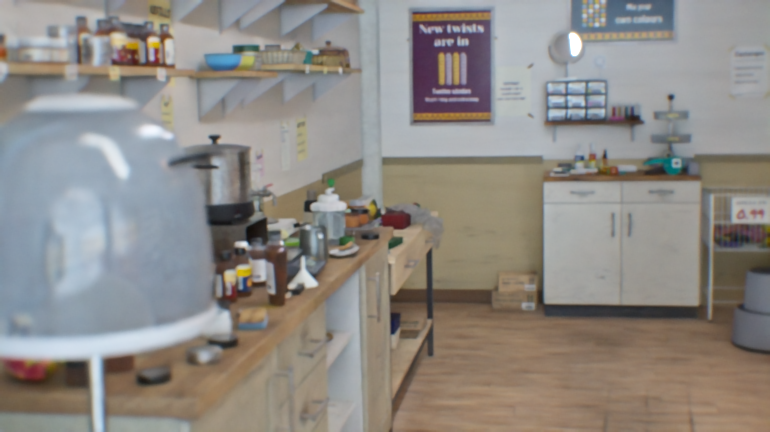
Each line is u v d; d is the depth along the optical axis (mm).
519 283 6541
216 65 3560
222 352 2131
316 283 2835
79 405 1852
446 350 5611
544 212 6241
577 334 5908
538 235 6694
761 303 5452
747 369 5125
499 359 5405
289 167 4879
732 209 6040
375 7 6557
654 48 6437
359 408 3537
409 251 4486
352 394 3535
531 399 4712
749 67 6359
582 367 5223
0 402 1876
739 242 6358
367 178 6697
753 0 6309
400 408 4619
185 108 3526
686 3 6374
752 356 5363
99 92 2865
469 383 4984
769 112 6373
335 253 3266
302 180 5140
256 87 4139
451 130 6702
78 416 1860
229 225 3220
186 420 1832
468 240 6771
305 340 2676
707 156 6452
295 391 2574
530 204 6678
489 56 6600
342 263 3174
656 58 6442
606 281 6231
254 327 2326
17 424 1881
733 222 6048
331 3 4689
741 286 6526
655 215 6138
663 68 6443
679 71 6429
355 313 3499
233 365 2029
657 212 6134
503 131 6649
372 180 6694
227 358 2083
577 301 6274
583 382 4961
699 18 6372
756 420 4359
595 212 6192
